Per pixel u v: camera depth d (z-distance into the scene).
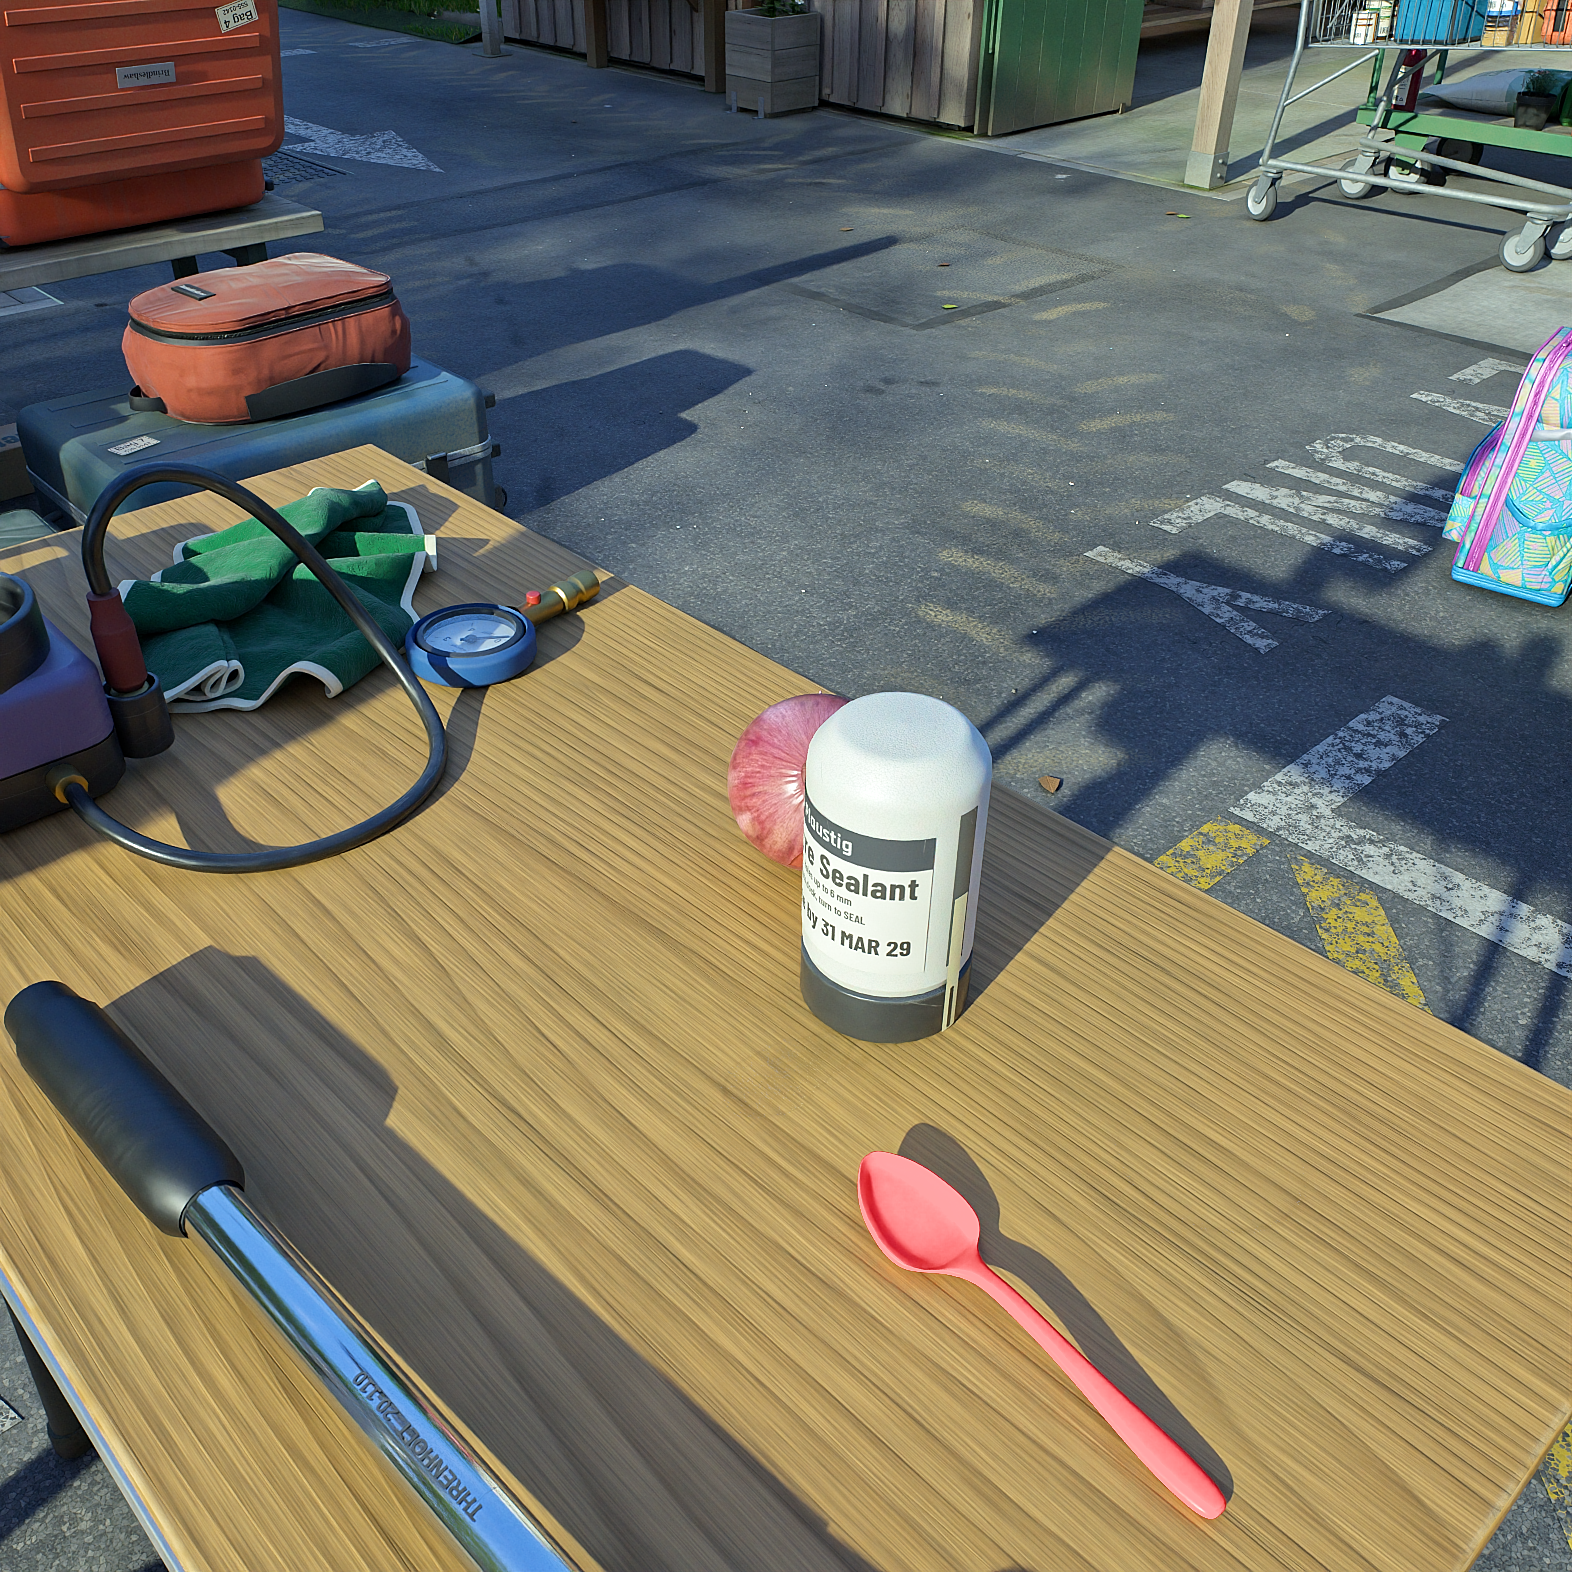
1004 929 0.622
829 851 0.524
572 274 4.084
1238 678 2.299
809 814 0.530
